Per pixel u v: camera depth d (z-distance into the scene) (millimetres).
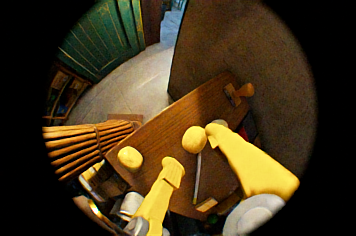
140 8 346
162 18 1140
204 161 167
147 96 1038
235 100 179
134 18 432
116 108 933
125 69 996
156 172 143
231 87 181
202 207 139
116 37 512
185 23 191
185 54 332
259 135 222
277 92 106
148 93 1044
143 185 132
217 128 76
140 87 1028
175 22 1294
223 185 172
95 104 849
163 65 1121
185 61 371
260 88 151
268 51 75
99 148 313
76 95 646
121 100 958
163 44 1158
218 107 185
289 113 85
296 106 59
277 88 101
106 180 523
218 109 185
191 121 168
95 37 294
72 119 663
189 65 368
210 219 118
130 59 1022
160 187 54
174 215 520
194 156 163
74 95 596
